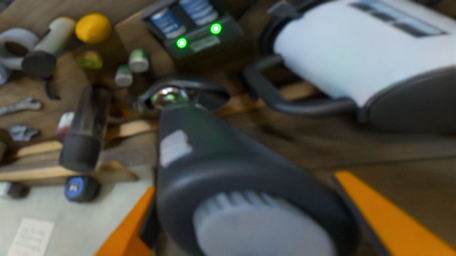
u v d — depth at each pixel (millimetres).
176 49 391
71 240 456
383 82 205
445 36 190
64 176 553
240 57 417
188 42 375
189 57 448
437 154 244
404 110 202
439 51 183
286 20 336
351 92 234
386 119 216
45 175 559
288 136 370
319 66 272
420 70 185
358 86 226
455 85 173
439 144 248
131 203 440
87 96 535
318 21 286
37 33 503
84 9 431
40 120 774
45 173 565
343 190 61
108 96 546
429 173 237
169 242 361
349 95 237
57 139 648
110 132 680
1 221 653
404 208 231
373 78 213
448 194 217
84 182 494
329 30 269
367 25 239
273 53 371
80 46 499
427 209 220
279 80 430
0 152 966
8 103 746
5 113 783
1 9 1420
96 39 400
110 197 483
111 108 594
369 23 238
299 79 416
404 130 220
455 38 185
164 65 478
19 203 670
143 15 383
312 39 284
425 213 219
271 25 346
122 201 457
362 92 222
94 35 392
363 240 233
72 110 682
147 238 83
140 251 80
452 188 219
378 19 235
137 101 482
